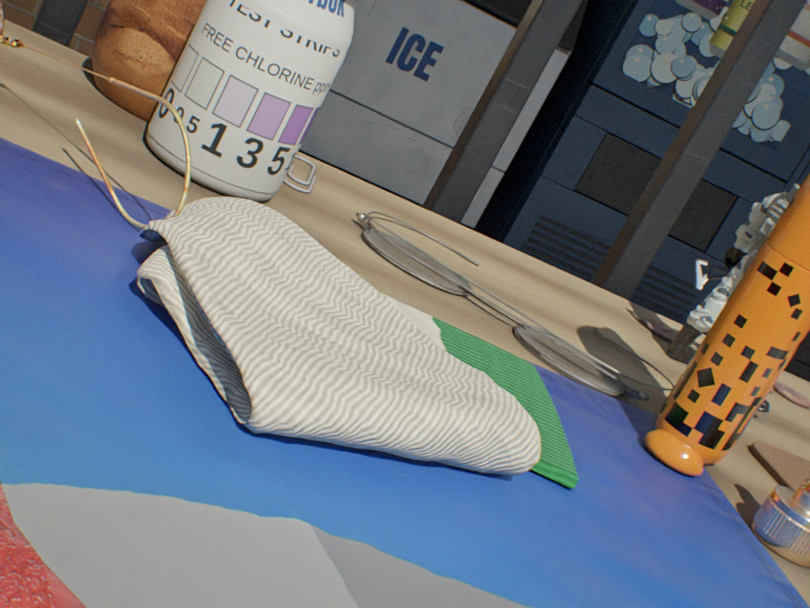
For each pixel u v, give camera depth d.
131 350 0.295
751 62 0.602
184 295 0.317
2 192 0.344
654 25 3.606
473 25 3.483
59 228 0.340
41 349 0.275
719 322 0.404
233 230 0.344
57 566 0.210
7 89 0.430
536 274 0.560
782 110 3.764
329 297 0.358
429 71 3.509
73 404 0.260
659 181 0.622
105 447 0.251
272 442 0.288
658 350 0.543
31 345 0.274
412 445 0.304
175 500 0.246
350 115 3.519
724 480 0.427
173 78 0.440
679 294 3.932
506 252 0.570
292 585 0.239
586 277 3.860
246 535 0.247
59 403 0.258
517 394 0.387
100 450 0.249
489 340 0.440
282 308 0.332
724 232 3.880
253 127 0.430
